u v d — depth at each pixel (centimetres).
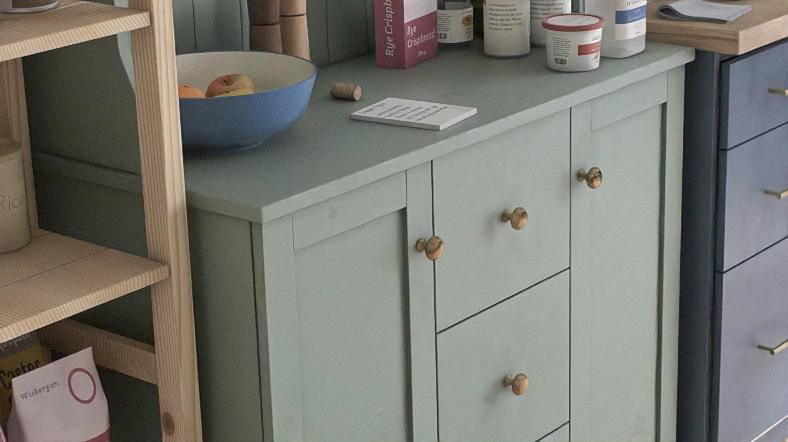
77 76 228.9
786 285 320.6
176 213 215.9
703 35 287.7
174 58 210.9
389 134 241.5
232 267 219.1
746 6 299.2
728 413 311.4
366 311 234.5
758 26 288.2
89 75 227.3
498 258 255.4
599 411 288.1
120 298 235.3
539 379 270.2
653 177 288.1
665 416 304.7
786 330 324.1
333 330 229.7
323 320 227.7
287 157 232.1
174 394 223.3
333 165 227.9
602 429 289.9
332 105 257.7
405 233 237.5
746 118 296.4
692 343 305.6
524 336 264.7
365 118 248.6
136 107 223.0
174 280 217.7
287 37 262.2
